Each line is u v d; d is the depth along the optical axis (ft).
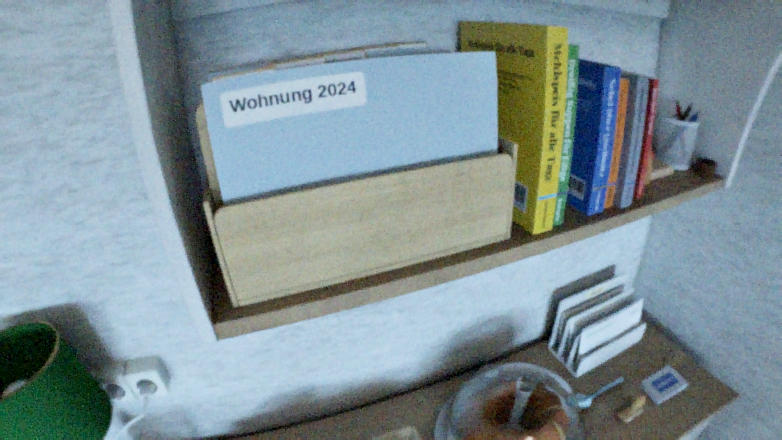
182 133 1.412
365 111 1.266
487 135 1.443
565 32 1.258
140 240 1.741
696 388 2.341
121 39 0.795
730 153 1.986
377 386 2.718
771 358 2.166
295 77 1.156
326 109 1.224
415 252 1.467
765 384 2.224
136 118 0.894
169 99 1.216
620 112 1.560
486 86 1.370
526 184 1.586
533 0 1.848
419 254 1.477
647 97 1.623
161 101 1.078
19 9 1.168
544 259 2.730
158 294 1.888
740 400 2.381
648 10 2.073
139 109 0.887
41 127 1.353
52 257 1.593
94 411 1.512
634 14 2.083
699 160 2.127
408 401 2.694
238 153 1.183
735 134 1.933
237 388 2.323
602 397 2.476
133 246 1.739
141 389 1.886
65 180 1.485
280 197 1.208
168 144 1.116
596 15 2.024
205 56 1.512
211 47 1.504
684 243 2.739
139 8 0.849
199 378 2.197
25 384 1.218
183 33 1.435
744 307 2.273
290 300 1.346
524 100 1.468
